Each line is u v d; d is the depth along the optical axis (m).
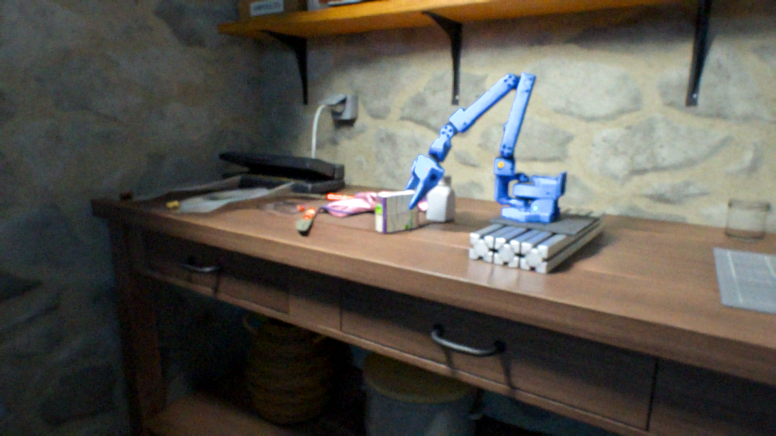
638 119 1.079
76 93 1.215
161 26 1.373
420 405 0.995
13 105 1.110
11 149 1.118
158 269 1.201
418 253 0.812
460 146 1.327
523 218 0.837
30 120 1.142
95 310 1.322
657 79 1.046
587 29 1.105
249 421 1.366
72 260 1.257
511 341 0.706
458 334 0.754
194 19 1.454
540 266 0.716
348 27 1.352
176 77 1.430
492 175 1.291
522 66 1.199
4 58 1.086
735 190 1.004
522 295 0.644
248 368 1.357
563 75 1.150
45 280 1.211
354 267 0.798
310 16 1.274
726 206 1.017
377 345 0.849
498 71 1.234
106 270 1.333
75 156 1.232
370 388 1.058
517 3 1.028
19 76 1.113
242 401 1.459
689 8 0.994
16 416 1.196
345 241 0.881
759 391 0.547
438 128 1.355
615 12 1.068
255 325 1.817
